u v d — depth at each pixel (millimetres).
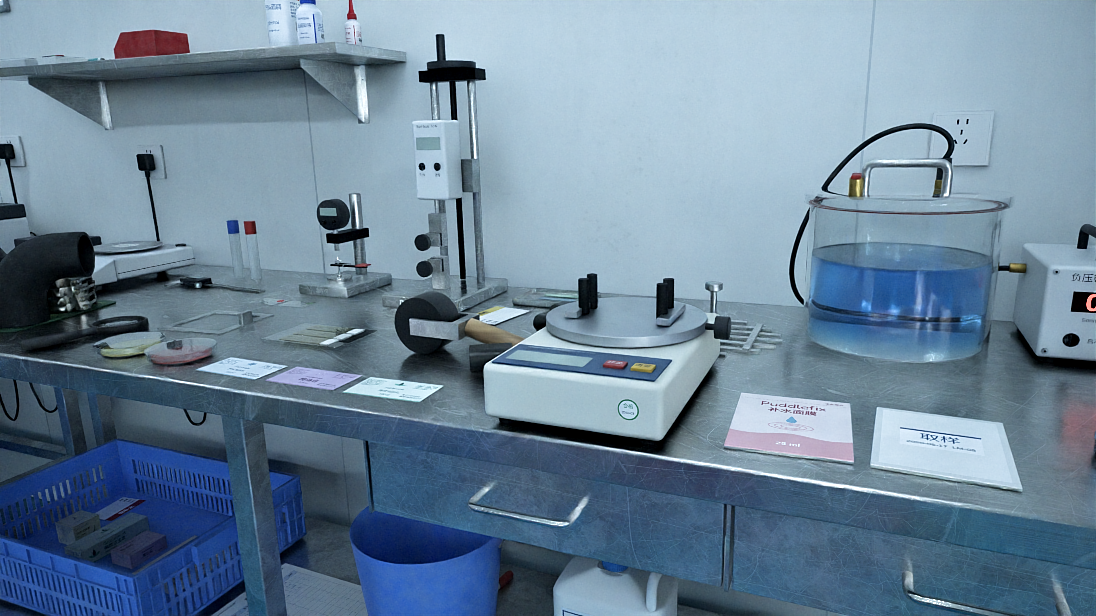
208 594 1513
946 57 1136
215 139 1760
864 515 646
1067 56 1077
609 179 1395
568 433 770
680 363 775
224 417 1003
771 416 792
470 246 1550
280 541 1702
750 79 1255
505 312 1276
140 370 1012
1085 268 911
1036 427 759
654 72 1315
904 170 1194
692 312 917
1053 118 1101
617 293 1443
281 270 1727
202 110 1755
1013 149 1129
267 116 1682
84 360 1063
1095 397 836
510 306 1326
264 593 1057
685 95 1303
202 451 2044
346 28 1425
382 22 1509
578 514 802
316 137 1642
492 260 1537
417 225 1590
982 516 607
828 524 702
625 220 1401
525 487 832
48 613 1464
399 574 1178
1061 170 1112
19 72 1651
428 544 1440
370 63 1521
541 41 1385
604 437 758
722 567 760
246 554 1052
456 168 1328
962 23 1118
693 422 791
